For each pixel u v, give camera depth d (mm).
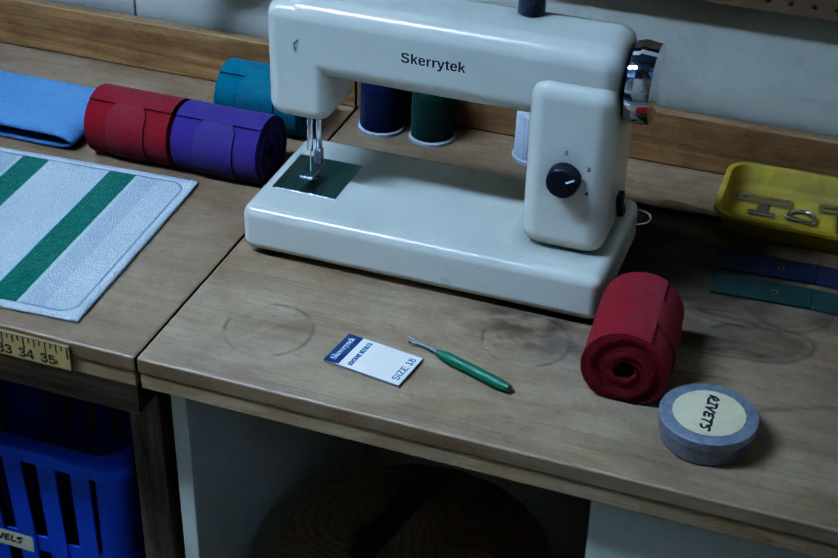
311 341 1458
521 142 1762
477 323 1490
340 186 1597
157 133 1711
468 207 1567
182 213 1661
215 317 1490
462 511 1751
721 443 1292
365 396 1386
